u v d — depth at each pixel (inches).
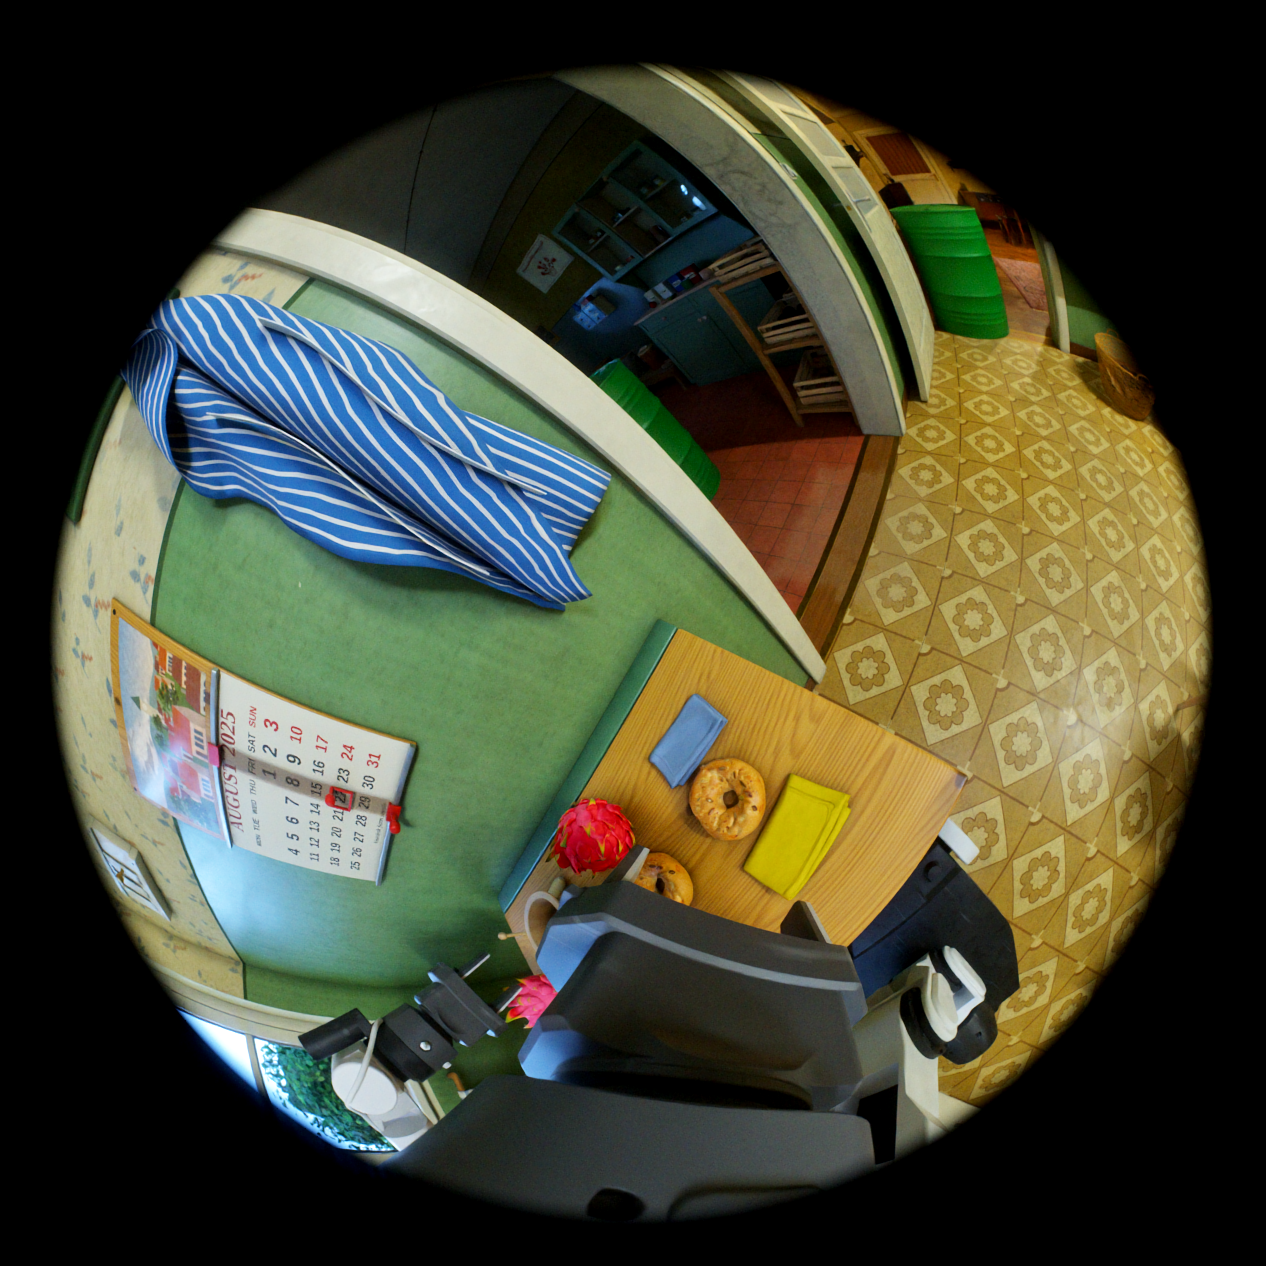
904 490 37.00
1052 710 15.20
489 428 9.61
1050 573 17.56
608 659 18.61
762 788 11.18
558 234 44.15
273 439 4.66
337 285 3.64
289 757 9.24
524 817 19.15
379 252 3.61
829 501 46.89
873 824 8.29
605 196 31.54
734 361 73.81
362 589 10.20
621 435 13.51
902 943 15.24
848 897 7.62
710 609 22.12
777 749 12.01
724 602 22.74
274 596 7.78
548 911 13.03
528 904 12.78
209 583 5.40
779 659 30.84
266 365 2.89
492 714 15.57
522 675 15.86
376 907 14.05
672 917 3.19
